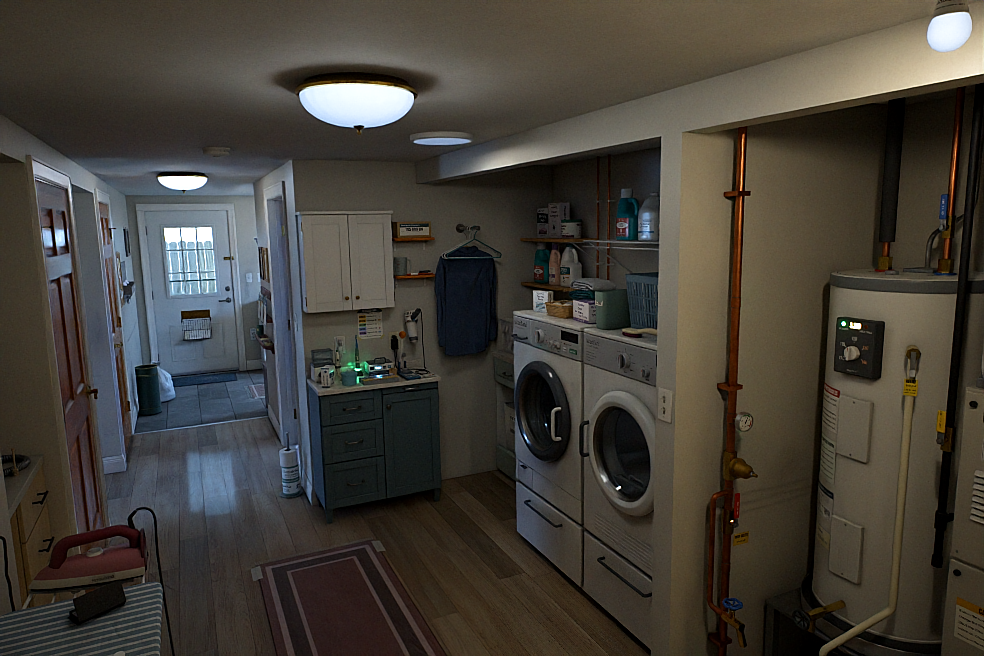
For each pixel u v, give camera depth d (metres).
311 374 4.200
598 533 3.056
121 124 2.603
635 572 2.816
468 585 3.373
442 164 3.945
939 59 1.372
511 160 3.139
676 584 2.326
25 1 1.199
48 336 2.769
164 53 1.570
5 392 2.697
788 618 2.613
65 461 2.856
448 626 3.031
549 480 3.453
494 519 4.122
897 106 2.160
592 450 2.960
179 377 8.250
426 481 4.324
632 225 3.660
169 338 8.175
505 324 4.688
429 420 4.276
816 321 2.457
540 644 2.890
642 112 2.245
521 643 2.899
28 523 2.472
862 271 2.268
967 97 2.284
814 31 1.486
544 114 2.554
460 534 3.930
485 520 4.110
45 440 2.780
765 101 1.780
